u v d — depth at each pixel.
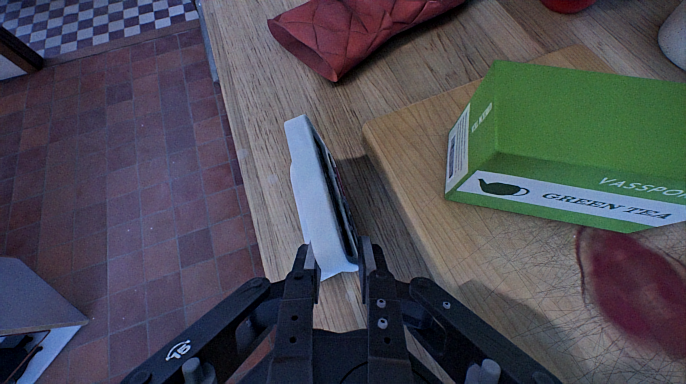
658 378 0.154
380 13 0.266
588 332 0.164
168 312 1.035
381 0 0.268
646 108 0.137
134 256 1.124
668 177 0.122
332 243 0.133
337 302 0.196
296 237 0.215
